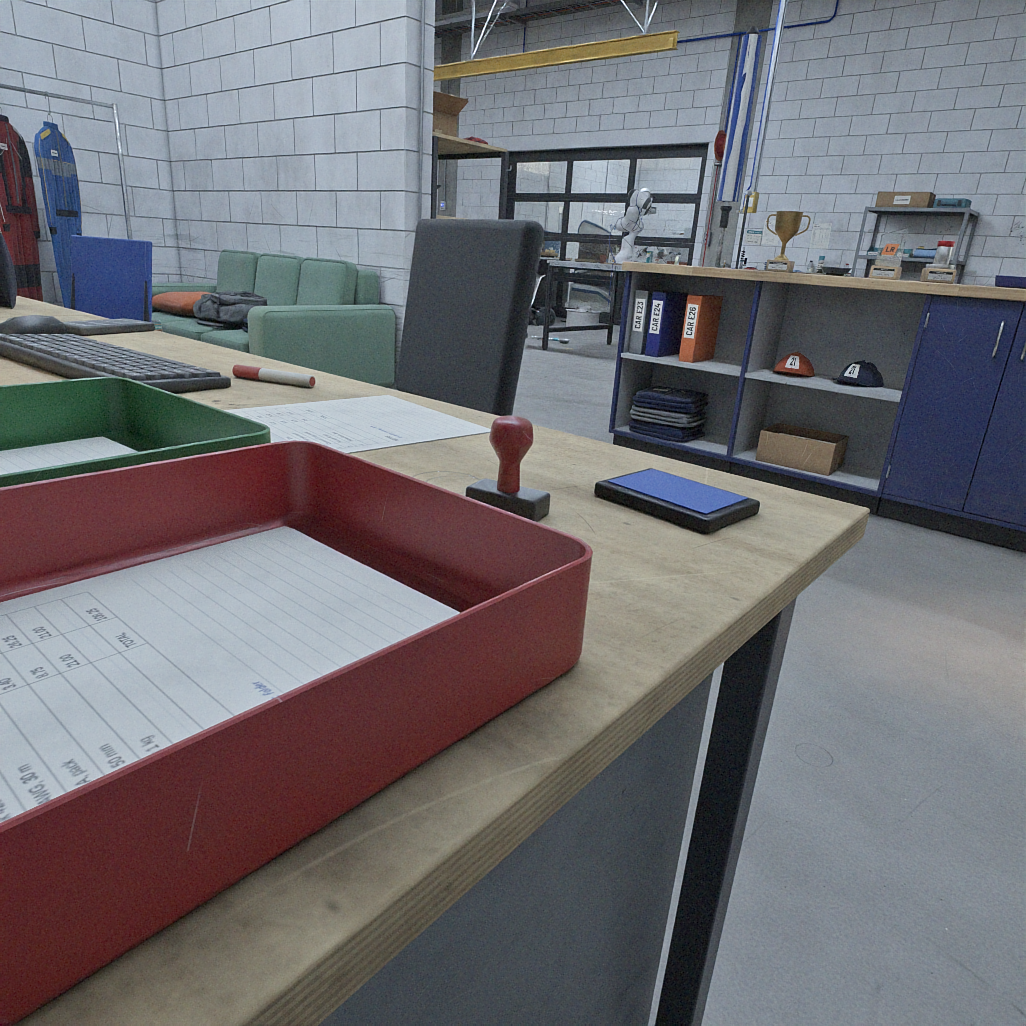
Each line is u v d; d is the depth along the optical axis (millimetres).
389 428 759
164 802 186
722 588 437
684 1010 760
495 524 373
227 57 4541
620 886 644
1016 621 2085
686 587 435
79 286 2481
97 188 4959
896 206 7445
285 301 4226
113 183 5025
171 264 5471
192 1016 179
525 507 517
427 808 251
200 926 203
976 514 2659
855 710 1606
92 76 4763
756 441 3445
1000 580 2367
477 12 9478
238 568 407
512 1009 531
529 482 615
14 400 579
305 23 4009
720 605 415
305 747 219
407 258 3942
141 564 409
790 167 8440
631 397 3680
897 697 1667
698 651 369
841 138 8032
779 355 3334
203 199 5093
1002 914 1111
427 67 3708
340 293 3926
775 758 1431
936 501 2736
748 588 440
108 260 2403
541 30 10141
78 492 381
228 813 203
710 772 669
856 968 1008
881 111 7730
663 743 630
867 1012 949
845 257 8277
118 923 186
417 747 262
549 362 6497
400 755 255
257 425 510
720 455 3269
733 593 432
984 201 7329
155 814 185
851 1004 958
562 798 289
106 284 2424
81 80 4723
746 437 3329
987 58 7060
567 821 517
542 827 488
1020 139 7036
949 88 7312
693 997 747
